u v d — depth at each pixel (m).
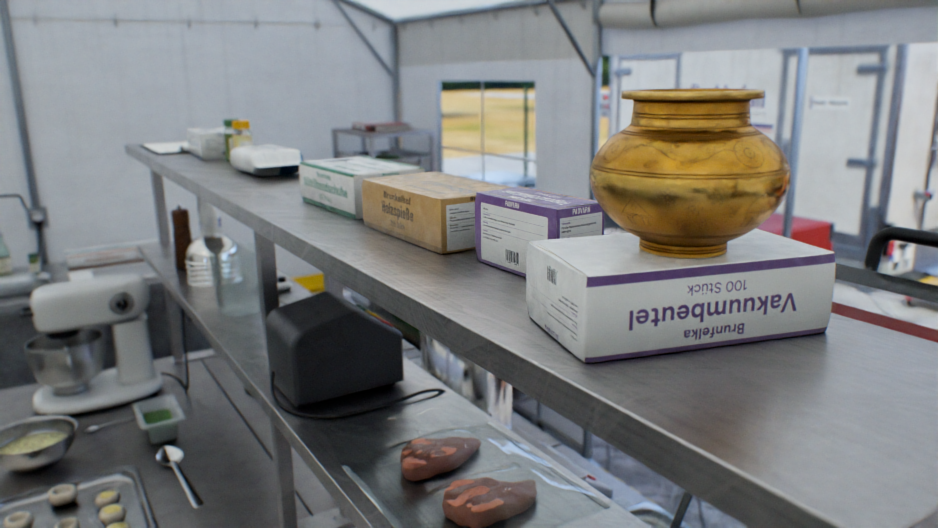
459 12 3.885
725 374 0.513
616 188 0.539
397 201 0.930
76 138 3.835
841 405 0.463
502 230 0.778
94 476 1.738
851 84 6.060
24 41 3.628
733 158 0.509
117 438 1.958
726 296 0.553
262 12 4.189
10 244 3.775
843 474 0.385
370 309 4.403
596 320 0.528
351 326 1.207
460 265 0.811
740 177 0.507
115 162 3.959
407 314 0.713
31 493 1.674
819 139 6.369
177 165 1.750
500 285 0.733
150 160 1.925
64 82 3.754
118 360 2.199
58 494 1.639
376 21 4.551
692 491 0.421
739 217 0.521
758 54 6.761
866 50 5.905
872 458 0.400
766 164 0.517
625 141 0.548
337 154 4.483
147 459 1.849
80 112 3.820
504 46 3.670
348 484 0.978
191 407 2.134
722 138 0.519
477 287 0.727
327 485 1.011
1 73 3.606
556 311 0.572
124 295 2.148
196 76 4.080
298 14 4.296
